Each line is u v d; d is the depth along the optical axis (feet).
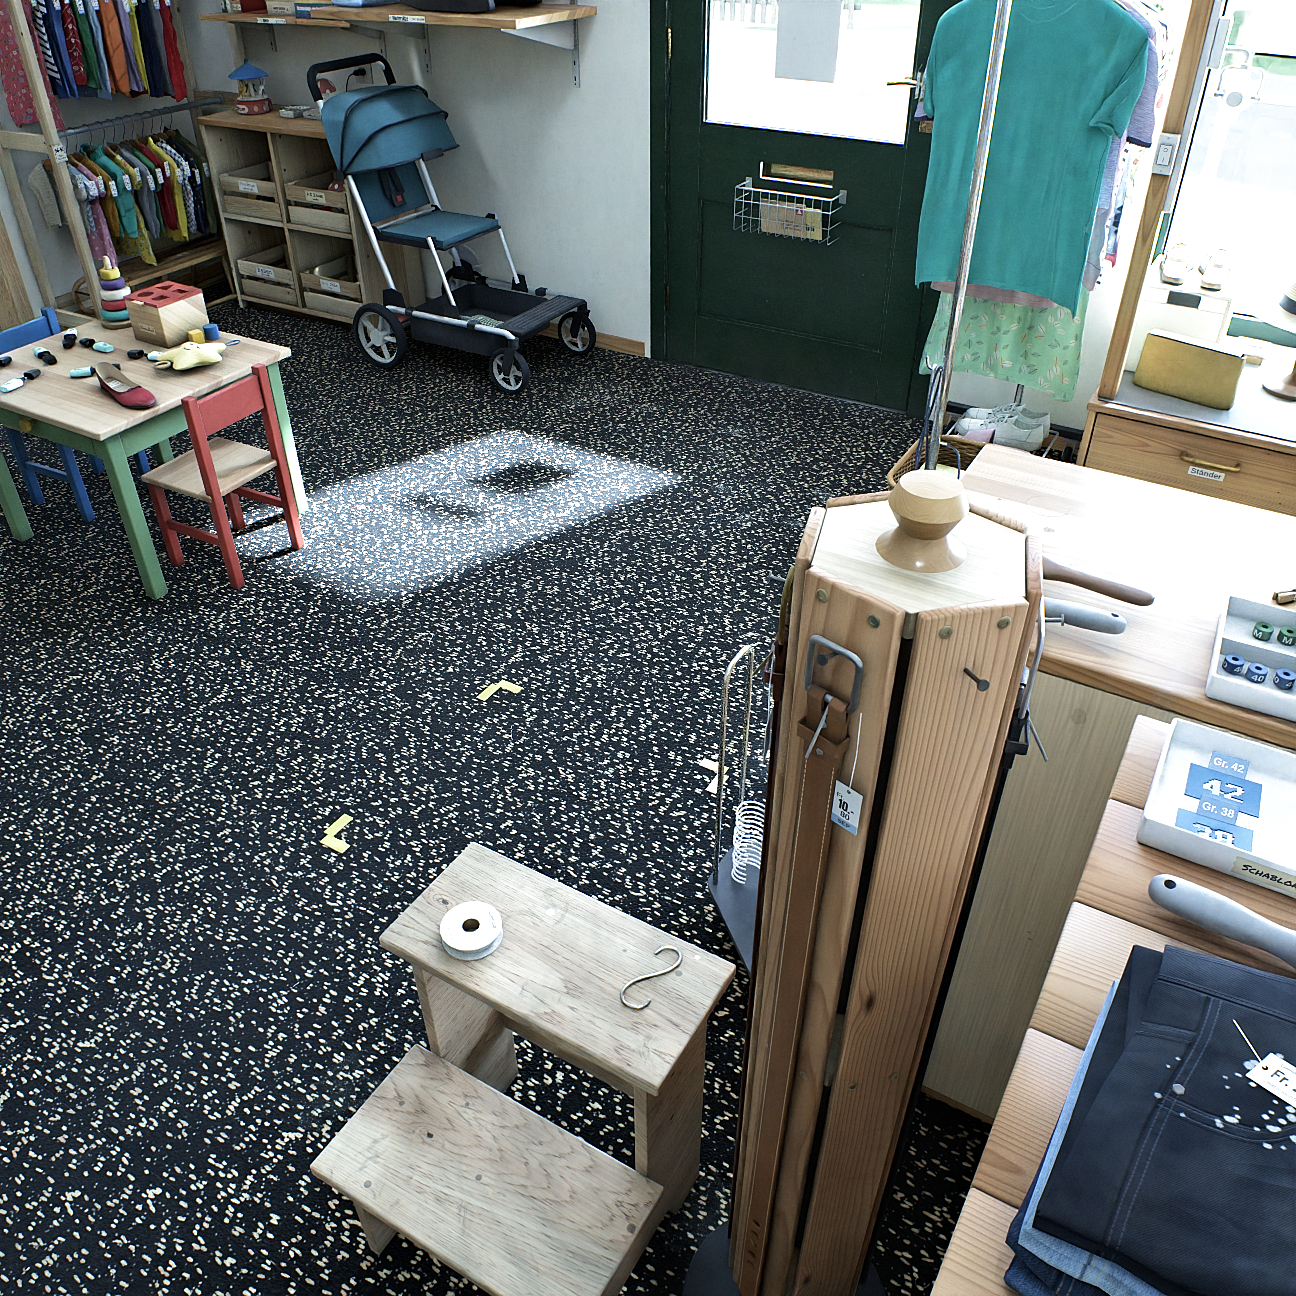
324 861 6.820
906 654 2.446
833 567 2.266
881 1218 3.794
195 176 14.249
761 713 7.987
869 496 2.503
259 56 14.315
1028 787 3.974
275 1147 5.283
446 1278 4.784
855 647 2.235
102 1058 5.674
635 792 7.321
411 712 8.010
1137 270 8.349
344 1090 5.538
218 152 14.167
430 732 7.827
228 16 13.132
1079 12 7.369
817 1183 3.434
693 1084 4.534
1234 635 3.714
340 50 13.595
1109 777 3.768
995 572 2.249
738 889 6.312
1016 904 4.306
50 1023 5.844
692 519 10.314
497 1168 4.373
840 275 11.826
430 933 4.333
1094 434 9.127
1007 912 4.354
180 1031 5.814
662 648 8.644
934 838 2.515
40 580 9.505
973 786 2.439
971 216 7.469
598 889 6.634
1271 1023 2.100
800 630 2.335
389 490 10.815
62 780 7.419
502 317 13.798
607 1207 4.243
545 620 8.965
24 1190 5.083
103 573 9.592
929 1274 4.786
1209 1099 1.970
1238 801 3.051
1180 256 9.496
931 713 2.262
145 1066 5.639
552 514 10.402
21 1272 4.772
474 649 8.642
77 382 8.974
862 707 2.296
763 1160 3.519
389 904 6.544
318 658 8.553
